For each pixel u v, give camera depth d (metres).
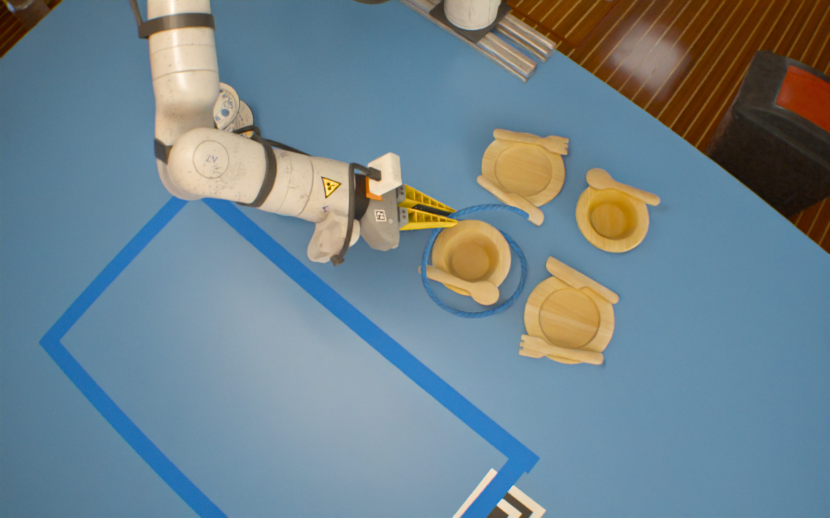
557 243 0.947
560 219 0.960
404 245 0.949
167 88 0.594
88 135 1.022
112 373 0.890
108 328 0.912
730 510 0.814
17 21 2.265
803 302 0.911
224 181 0.607
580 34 2.174
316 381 0.885
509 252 0.913
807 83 1.538
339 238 0.675
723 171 0.985
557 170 0.973
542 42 1.036
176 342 0.905
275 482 0.840
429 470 0.844
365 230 0.741
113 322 0.915
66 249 0.954
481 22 1.017
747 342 0.893
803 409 0.857
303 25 1.085
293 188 0.664
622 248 0.912
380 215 0.735
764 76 1.588
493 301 0.884
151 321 0.915
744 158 1.756
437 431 0.861
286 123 1.020
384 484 0.839
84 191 0.987
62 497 0.829
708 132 2.043
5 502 0.823
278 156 0.659
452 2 0.988
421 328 0.908
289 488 0.837
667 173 0.984
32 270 0.943
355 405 0.874
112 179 0.993
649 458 0.843
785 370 0.877
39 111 1.042
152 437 0.860
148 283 0.934
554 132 1.008
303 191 0.671
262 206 0.666
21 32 2.244
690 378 0.878
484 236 0.924
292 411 0.872
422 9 1.068
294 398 0.878
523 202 0.950
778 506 0.812
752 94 1.571
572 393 0.875
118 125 1.027
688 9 2.219
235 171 0.614
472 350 0.897
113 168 1.000
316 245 0.713
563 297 0.915
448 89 1.036
